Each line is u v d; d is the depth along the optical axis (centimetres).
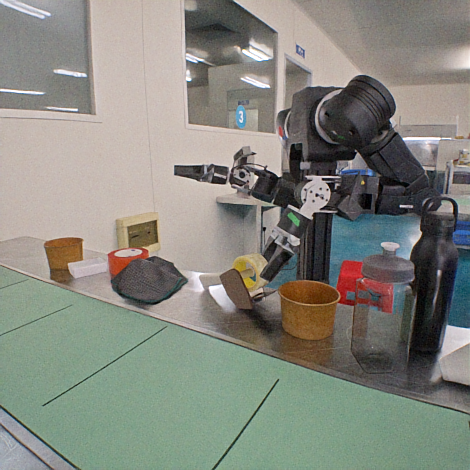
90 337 60.8
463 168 324.6
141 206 193.9
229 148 271.0
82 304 74.3
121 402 44.6
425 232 53.1
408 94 801.3
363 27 424.6
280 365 52.3
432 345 54.1
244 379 49.2
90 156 161.8
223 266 283.5
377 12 372.2
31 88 229.2
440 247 51.2
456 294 254.8
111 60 165.5
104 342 59.2
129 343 58.8
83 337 60.8
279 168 366.0
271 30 318.7
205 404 44.3
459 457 34.9
